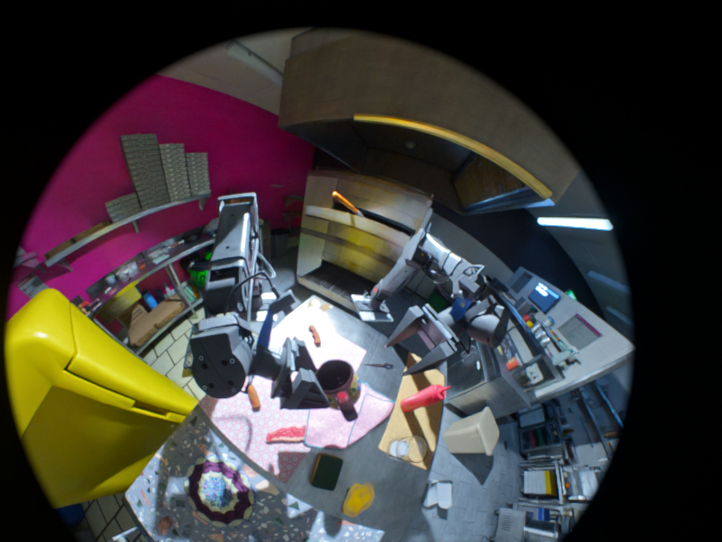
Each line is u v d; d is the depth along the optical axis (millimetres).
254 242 290
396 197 774
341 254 1450
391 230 709
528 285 836
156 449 346
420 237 307
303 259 1751
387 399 461
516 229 727
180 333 1393
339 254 1462
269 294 666
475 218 1142
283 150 1212
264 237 1976
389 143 883
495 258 1286
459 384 1188
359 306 703
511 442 985
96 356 147
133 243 644
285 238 2583
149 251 864
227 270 202
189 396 916
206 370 117
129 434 218
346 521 214
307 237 1494
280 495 247
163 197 548
